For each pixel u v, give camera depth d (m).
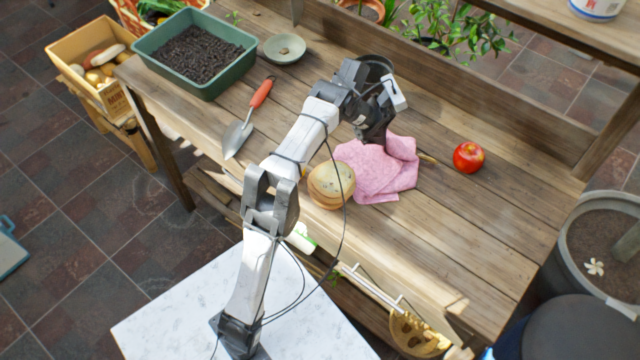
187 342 1.012
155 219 2.073
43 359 1.732
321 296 1.066
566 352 1.148
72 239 2.022
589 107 2.408
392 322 1.509
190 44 1.410
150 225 2.056
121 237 2.024
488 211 1.092
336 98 0.849
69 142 2.339
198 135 1.264
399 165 1.121
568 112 2.391
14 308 1.847
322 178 1.054
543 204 1.100
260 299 0.887
